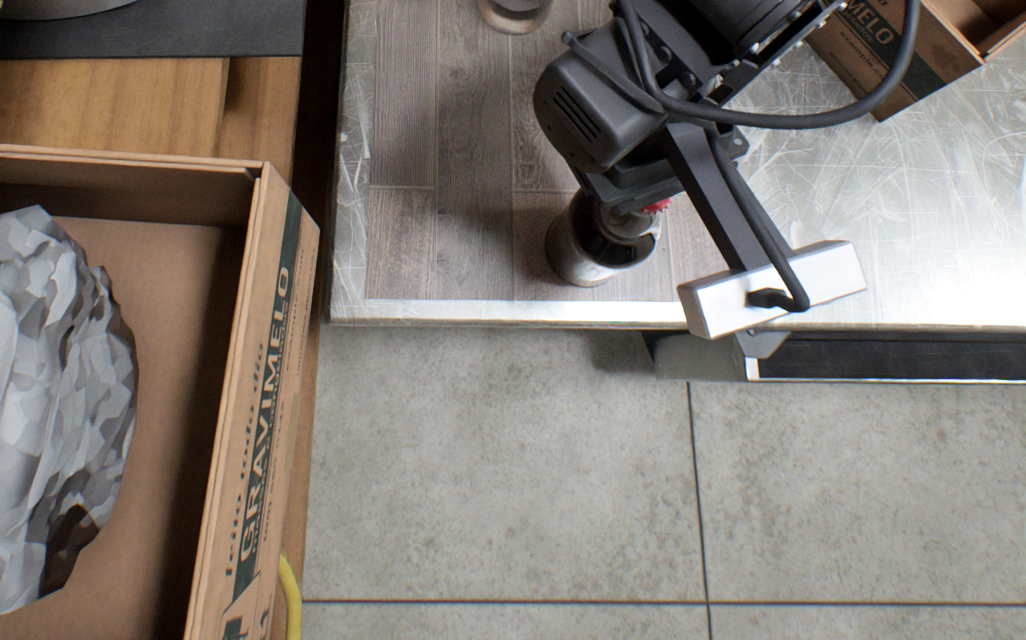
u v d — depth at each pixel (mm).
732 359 884
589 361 1444
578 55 429
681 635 1293
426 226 840
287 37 731
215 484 400
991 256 842
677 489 1371
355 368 1431
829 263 432
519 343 1452
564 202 852
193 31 732
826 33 890
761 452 1394
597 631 1293
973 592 1323
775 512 1361
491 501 1358
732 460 1389
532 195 854
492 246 833
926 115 899
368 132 878
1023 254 844
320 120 1487
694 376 1010
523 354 1446
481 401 1416
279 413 542
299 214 567
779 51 388
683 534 1346
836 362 876
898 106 852
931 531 1355
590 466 1381
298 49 727
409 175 859
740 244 439
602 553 1333
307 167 1454
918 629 1303
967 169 877
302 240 587
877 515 1362
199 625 379
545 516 1352
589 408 1415
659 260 832
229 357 422
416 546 1332
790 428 1409
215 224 659
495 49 915
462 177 860
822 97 904
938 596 1320
